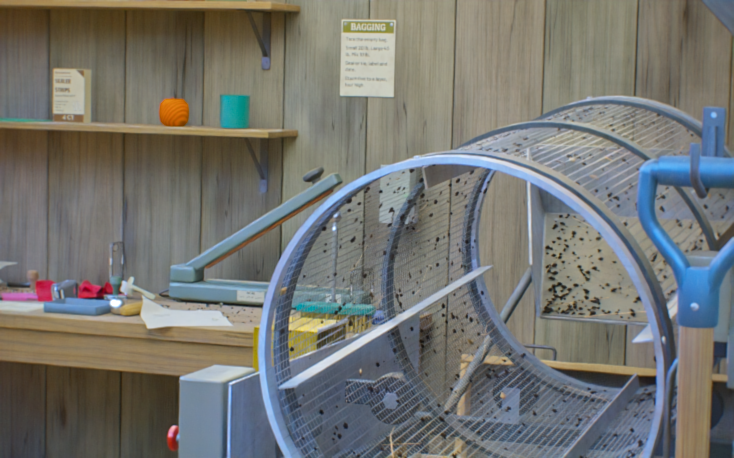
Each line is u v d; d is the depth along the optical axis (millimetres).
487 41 4819
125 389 5260
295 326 3331
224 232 5116
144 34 5154
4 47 5309
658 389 2551
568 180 2640
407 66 4899
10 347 4706
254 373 3028
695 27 4632
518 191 4821
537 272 3904
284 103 5028
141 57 5163
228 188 5102
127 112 5191
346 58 4951
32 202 5316
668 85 4666
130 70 5177
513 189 4825
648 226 1887
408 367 3311
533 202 4094
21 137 5312
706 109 1928
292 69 5011
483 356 3652
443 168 2738
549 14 4757
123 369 4601
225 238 5117
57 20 5244
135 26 5162
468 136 4856
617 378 4752
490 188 4846
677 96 4660
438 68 4870
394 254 3307
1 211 5353
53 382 5338
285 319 2820
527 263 4828
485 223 4858
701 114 4643
